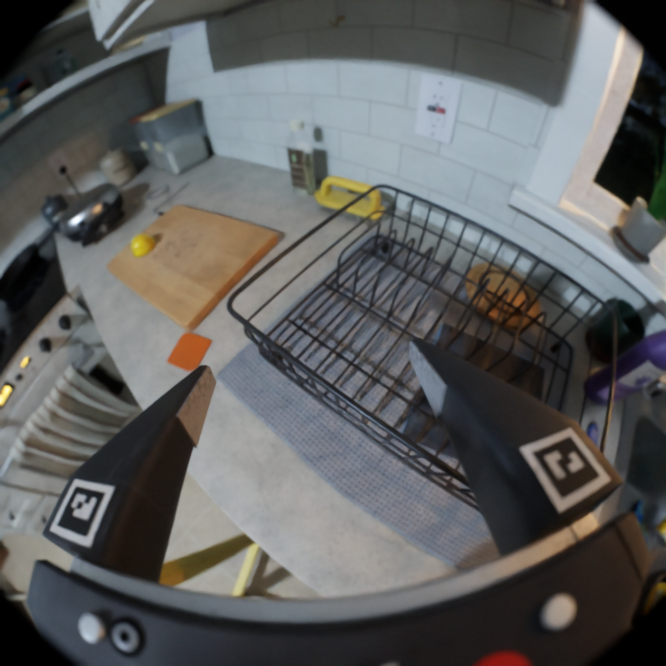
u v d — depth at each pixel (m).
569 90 0.180
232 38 0.392
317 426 0.323
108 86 0.538
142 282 0.444
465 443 0.067
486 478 0.055
